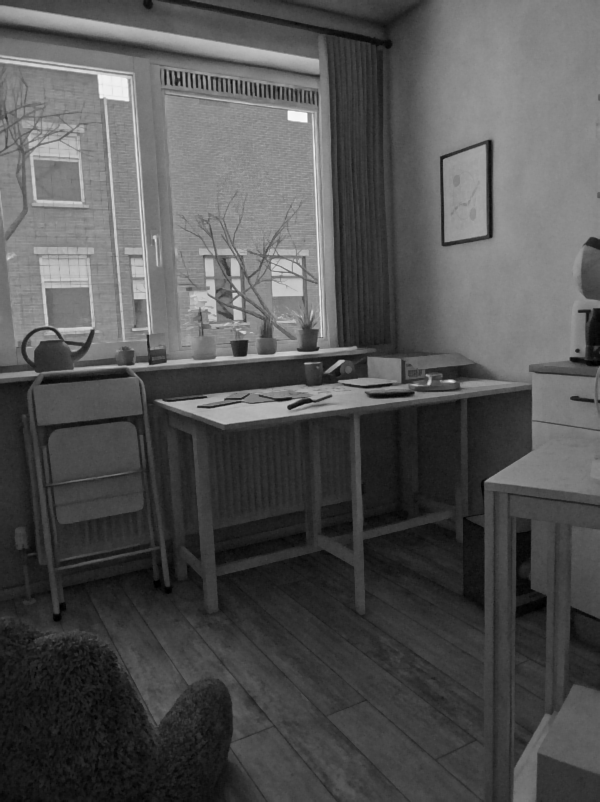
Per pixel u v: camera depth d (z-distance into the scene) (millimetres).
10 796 1140
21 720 1086
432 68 2782
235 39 2662
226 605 2309
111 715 1102
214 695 1399
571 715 1207
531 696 1679
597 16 2074
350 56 2844
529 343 2476
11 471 2401
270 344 2906
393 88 3029
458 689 1728
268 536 2963
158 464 2549
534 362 2465
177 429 2583
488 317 2652
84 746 1080
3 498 2396
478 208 2621
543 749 1117
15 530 2348
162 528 2442
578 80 2163
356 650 1957
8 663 1105
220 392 2787
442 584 2403
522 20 2337
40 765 1089
